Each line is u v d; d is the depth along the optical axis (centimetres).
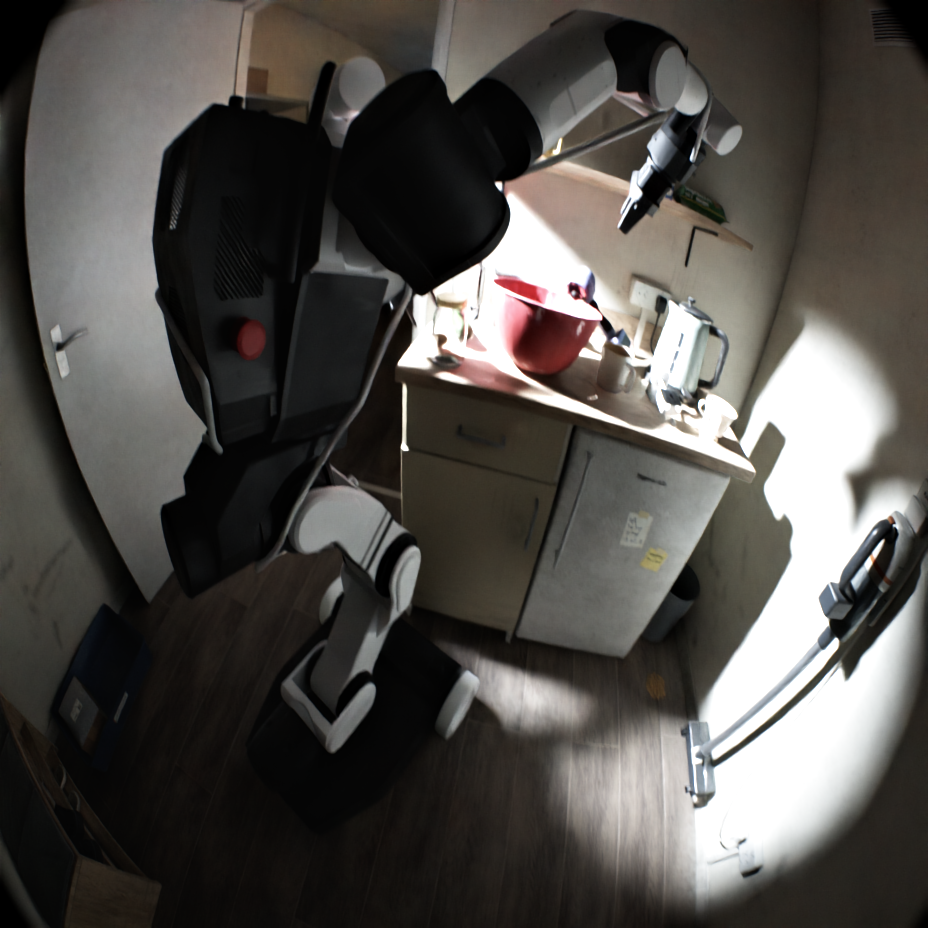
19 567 48.0
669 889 71.8
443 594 123.6
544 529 99.7
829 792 40.1
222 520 36.5
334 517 53.0
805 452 79.8
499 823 90.4
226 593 127.7
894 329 39.8
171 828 61.5
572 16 19.6
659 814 91.2
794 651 71.0
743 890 51.4
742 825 63.1
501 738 110.0
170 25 34.9
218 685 101.7
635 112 76.6
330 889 68.2
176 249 21.9
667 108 25.0
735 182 78.0
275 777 63.9
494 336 100.5
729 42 49.7
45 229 32.3
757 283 93.3
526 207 101.9
